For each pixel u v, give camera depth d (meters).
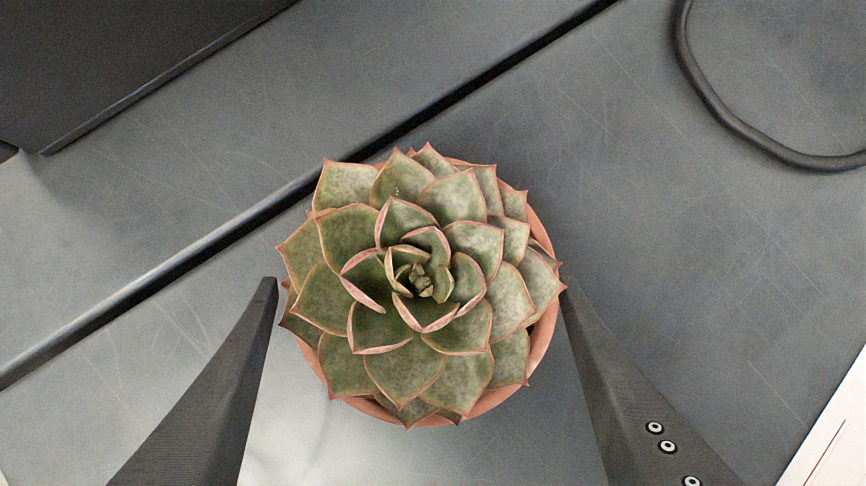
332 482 0.261
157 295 0.272
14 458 0.266
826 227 0.266
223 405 0.135
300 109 0.278
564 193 0.271
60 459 0.265
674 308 0.264
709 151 0.271
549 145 0.273
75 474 0.264
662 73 0.275
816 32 0.275
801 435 0.257
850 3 0.276
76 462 0.265
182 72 0.282
